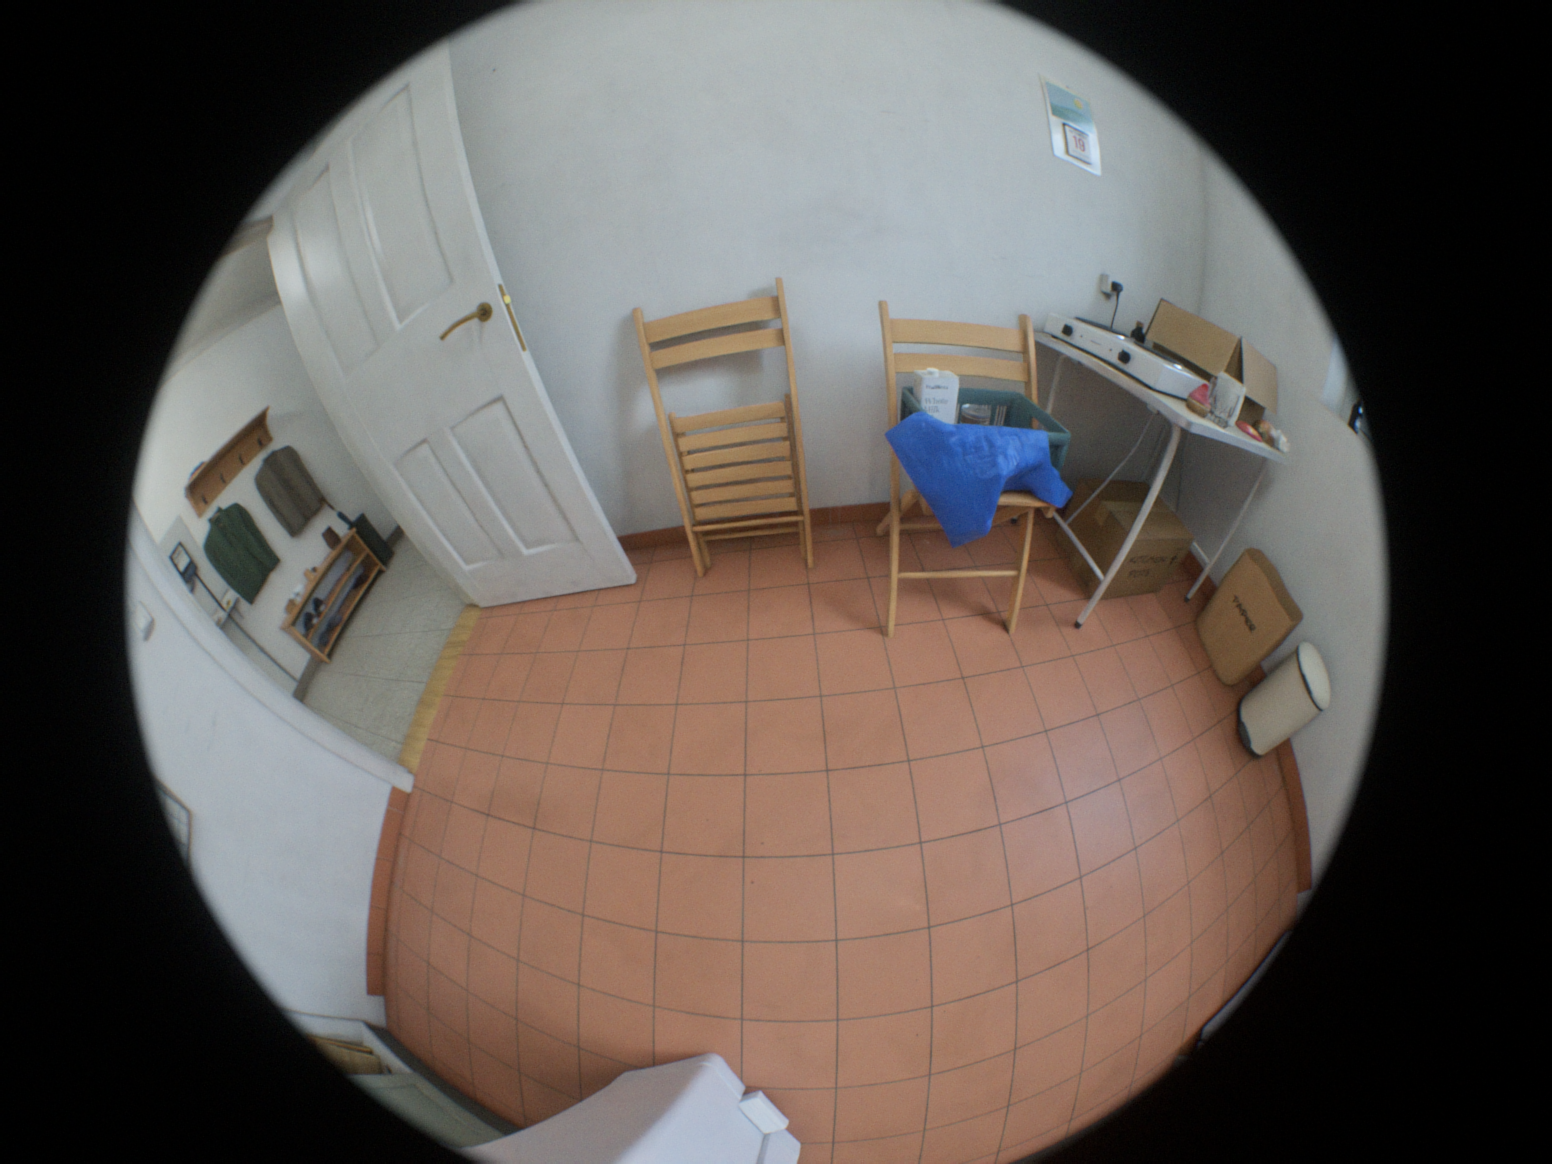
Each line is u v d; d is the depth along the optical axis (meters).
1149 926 0.268
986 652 0.907
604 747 0.908
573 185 0.479
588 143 0.387
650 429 1.079
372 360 0.539
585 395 0.972
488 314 0.568
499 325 0.602
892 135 0.387
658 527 1.389
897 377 0.935
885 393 0.978
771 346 0.831
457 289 0.497
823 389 0.982
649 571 1.359
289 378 0.887
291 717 0.427
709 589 1.244
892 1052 0.308
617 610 1.250
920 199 0.523
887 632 1.000
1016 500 0.643
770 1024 0.405
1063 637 0.873
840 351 0.890
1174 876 0.314
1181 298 0.411
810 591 1.166
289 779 0.358
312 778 0.447
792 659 1.012
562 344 0.837
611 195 0.526
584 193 0.506
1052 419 0.584
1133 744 0.601
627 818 0.769
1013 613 0.902
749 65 0.241
